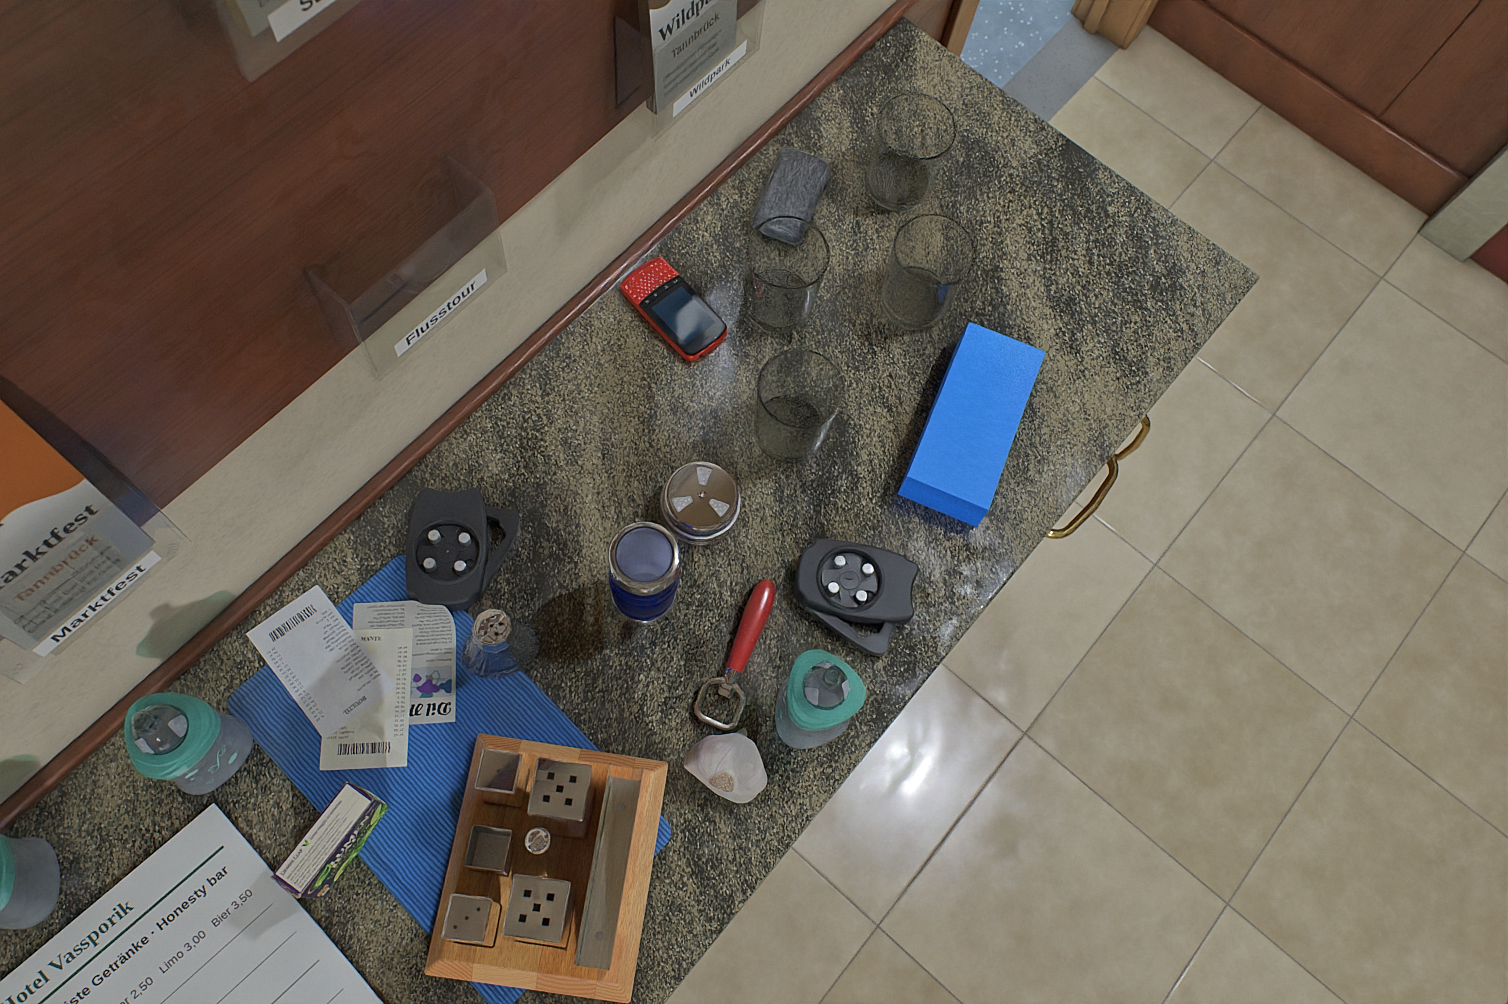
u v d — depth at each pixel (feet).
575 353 3.864
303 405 3.064
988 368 3.809
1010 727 6.585
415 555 3.512
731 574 3.641
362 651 3.446
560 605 3.559
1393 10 7.333
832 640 3.594
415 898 3.228
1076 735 6.602
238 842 3.236
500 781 3.042
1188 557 7.044
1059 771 6.522
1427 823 6.600
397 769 3.343
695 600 3.601
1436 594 7.094
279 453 3.126
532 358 3.843
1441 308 7.819
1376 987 6.268
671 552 3.230
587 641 3.527
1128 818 6.464
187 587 3.212
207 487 2.971
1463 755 6.756
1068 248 4.174
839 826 6.313
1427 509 7.290
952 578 3.699
